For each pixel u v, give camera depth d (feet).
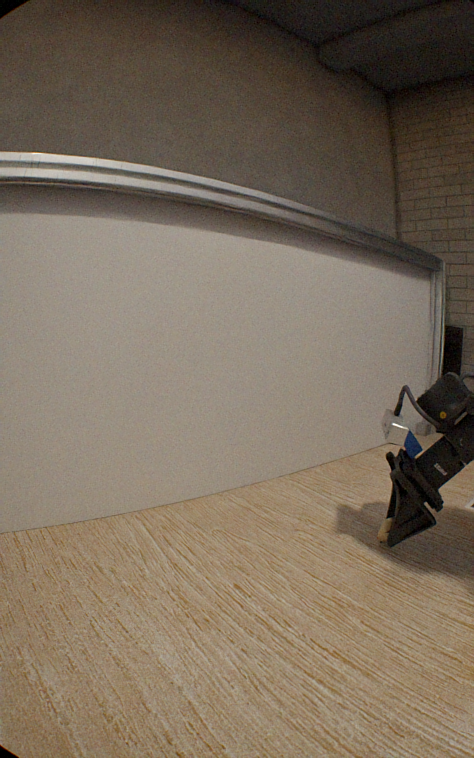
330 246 2.719
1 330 1.520
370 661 0.988
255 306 2.382
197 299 2.135
